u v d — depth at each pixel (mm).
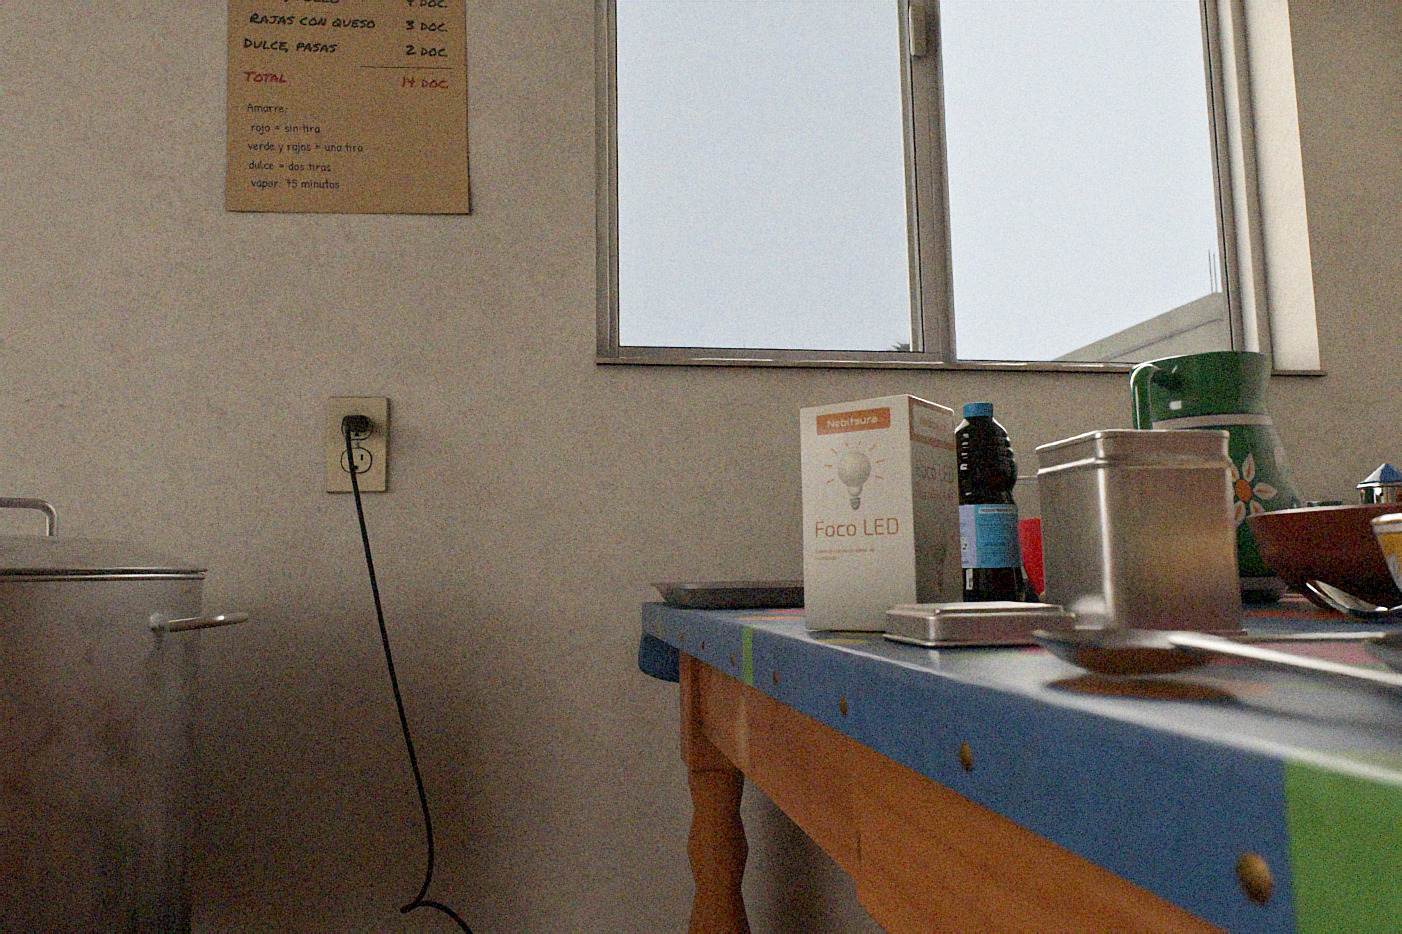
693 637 746
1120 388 1303
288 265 1157
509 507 1164
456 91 1211
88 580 748
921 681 299
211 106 1164
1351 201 1390
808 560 501
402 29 1209
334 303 1160
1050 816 223
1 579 707
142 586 789
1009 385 1279
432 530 1148
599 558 1173
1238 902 163
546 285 1201
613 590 1172
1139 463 396
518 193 1209
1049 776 224
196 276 1140
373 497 1142
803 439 509
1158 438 400
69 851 724
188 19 1172
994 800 251
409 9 1214
